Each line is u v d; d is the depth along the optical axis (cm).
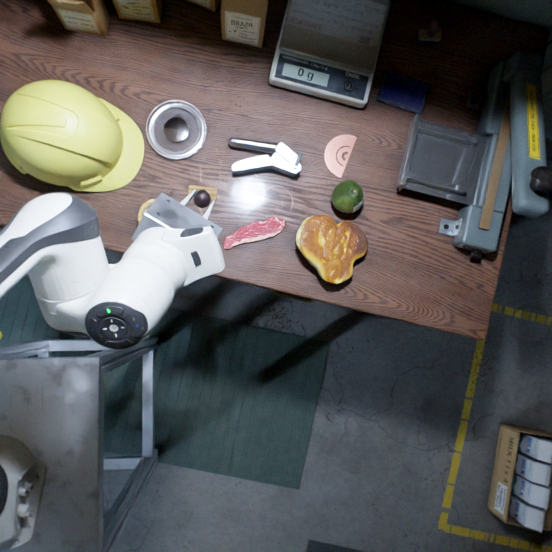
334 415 213.1
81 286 68.9
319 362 213.4
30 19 122.8
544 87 157.1
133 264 69.4
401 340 216.7
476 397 217.7
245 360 211.1
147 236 75.7
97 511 114.0
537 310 221.6
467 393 217.5
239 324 211.8
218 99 125.1
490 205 121.5
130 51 124.2
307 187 125.5
